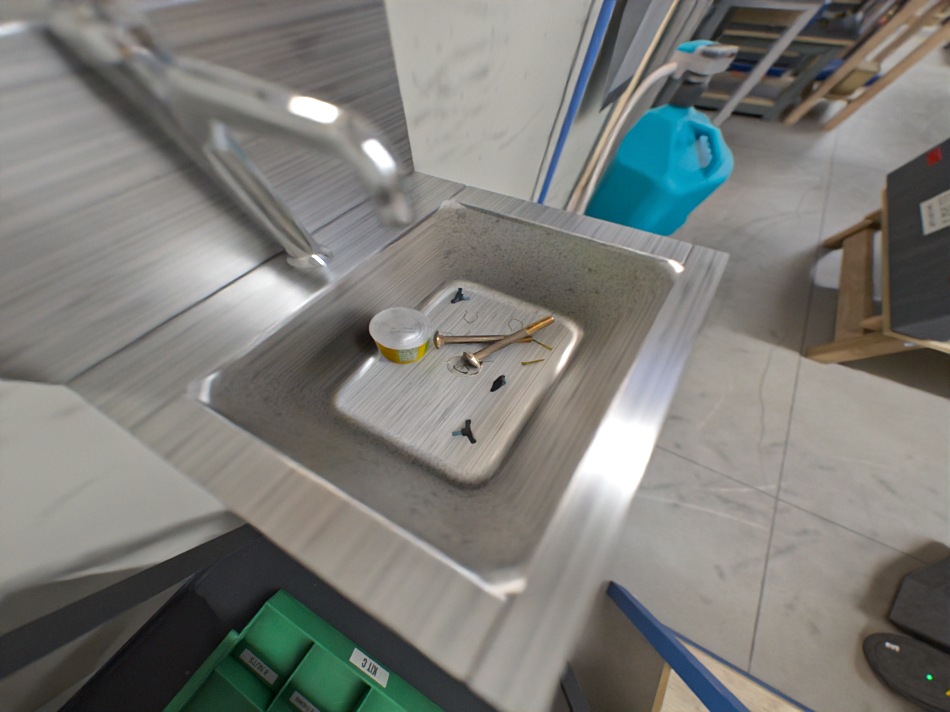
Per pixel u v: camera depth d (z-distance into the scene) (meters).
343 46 0.198
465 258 0.388
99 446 0.245
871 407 1.024
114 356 0.203
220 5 0.144
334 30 0.189
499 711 0.355
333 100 0.215
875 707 0.649
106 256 0.168
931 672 0.602
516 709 0.113
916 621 0.659
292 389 0.280
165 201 0.174
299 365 0.273
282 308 0.225
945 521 0.838
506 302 0.425
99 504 0.282
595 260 0.290
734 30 1.952
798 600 0.747
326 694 0.361
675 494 0.881
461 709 0.356
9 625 0.285
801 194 1.742
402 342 0.282
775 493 0.880
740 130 2.213
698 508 0.861
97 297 0.176
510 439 0.315
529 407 0.336
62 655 0.383
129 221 0.167
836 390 1.059
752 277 1.372
